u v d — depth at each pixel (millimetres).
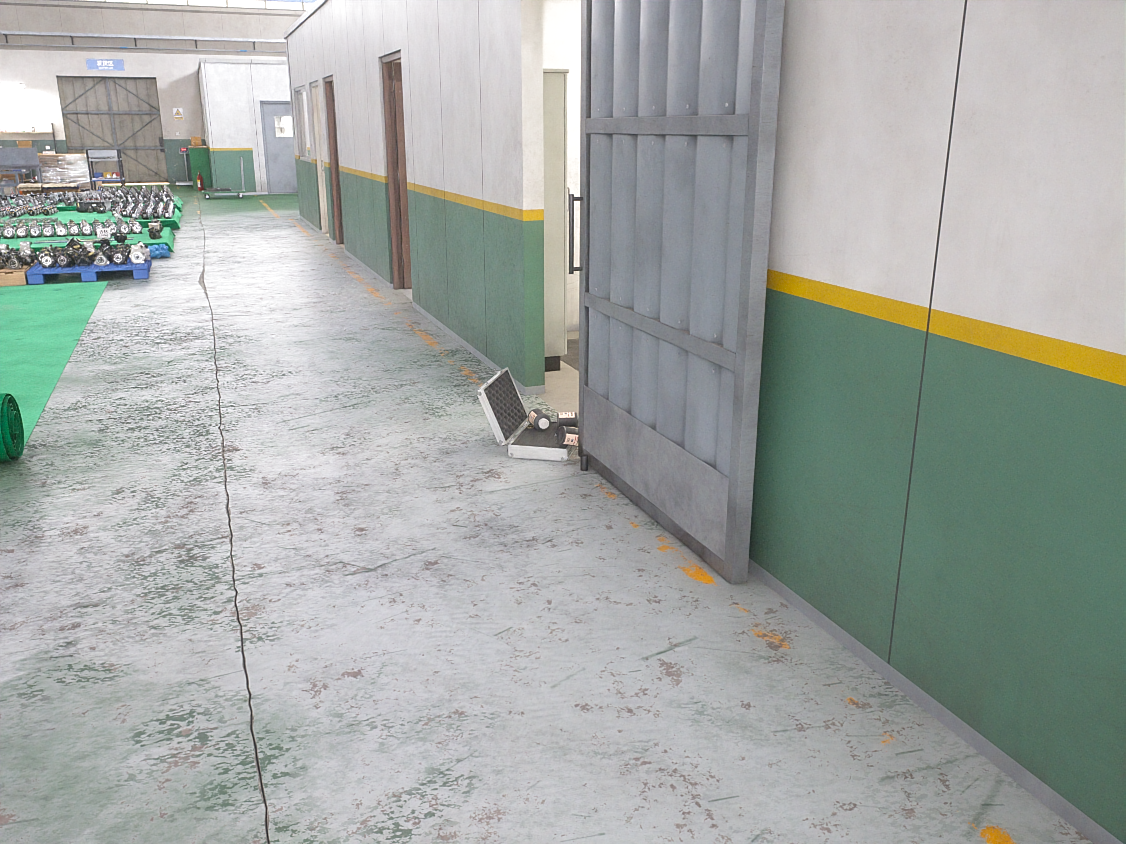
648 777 2233
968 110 2140
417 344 6707
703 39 2950
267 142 21771
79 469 4247
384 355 6382
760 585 3172
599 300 3935
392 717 2460
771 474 3073
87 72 24460
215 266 10489
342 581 3198
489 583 3185
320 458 4390
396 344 6707
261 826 2076
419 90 7072
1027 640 2142
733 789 2193
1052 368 2000
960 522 2299
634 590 3137
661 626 2910
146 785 2205
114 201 16940
